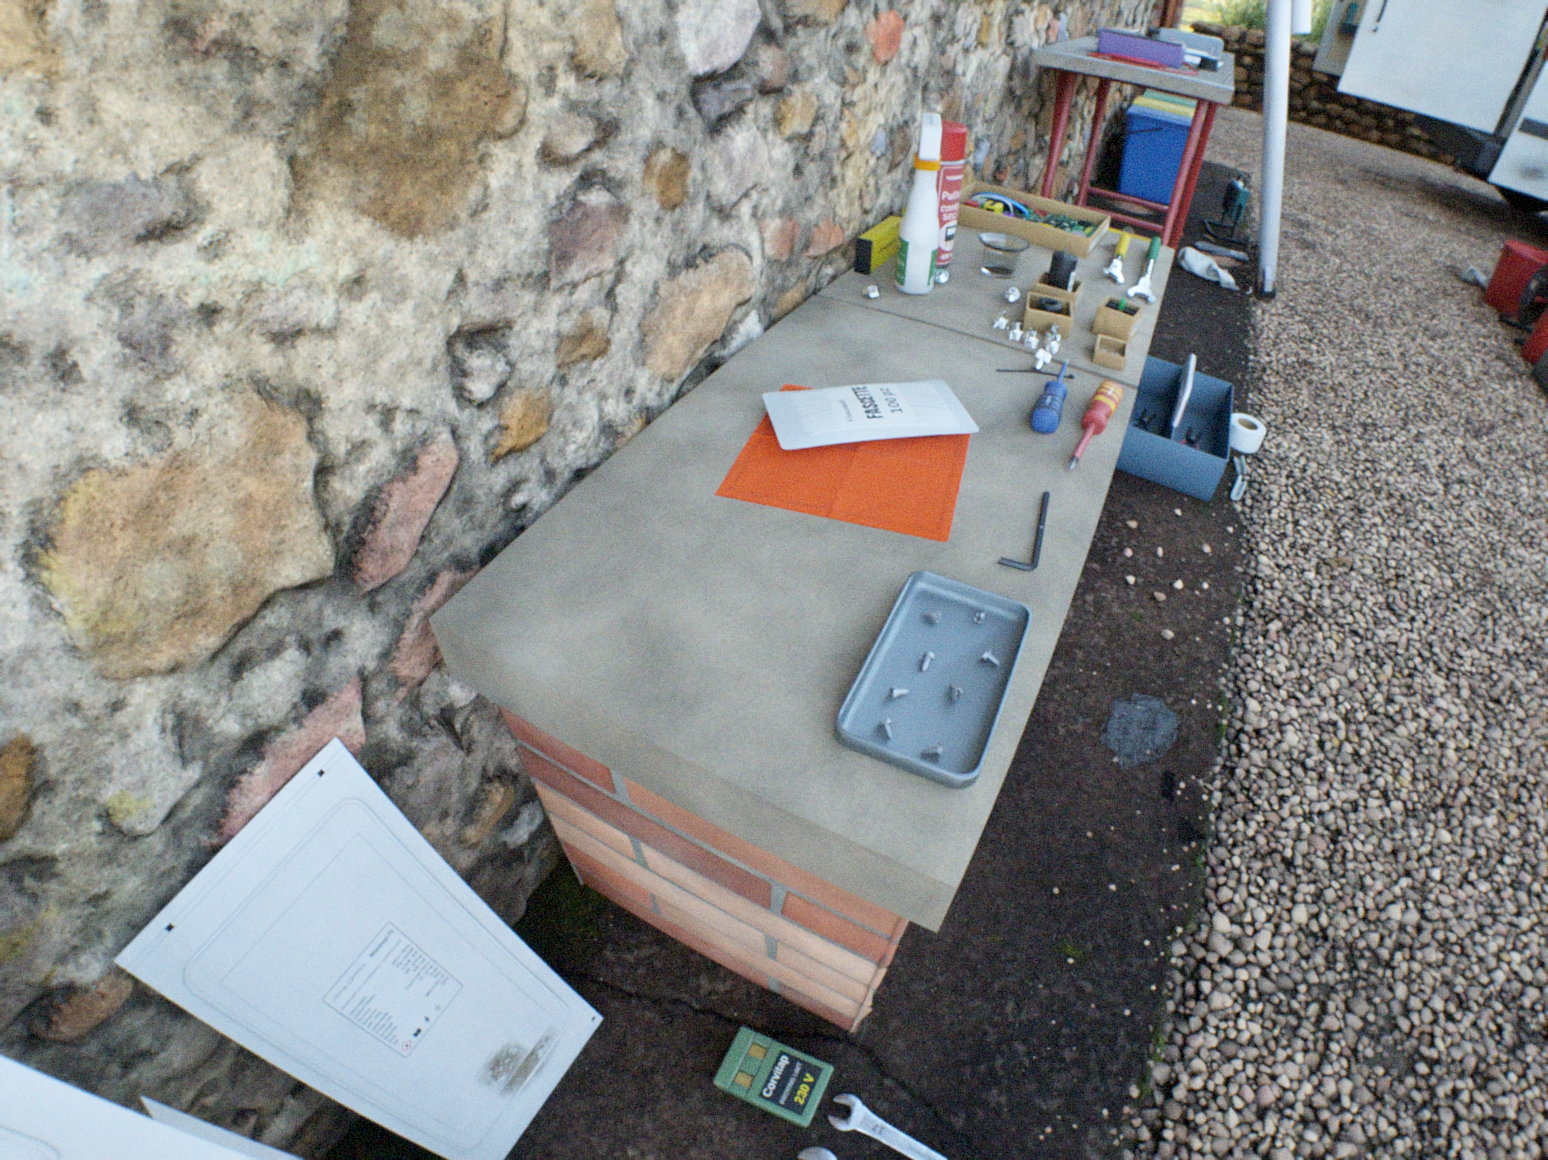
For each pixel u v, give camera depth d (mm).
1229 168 3830
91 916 373
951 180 930
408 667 573
